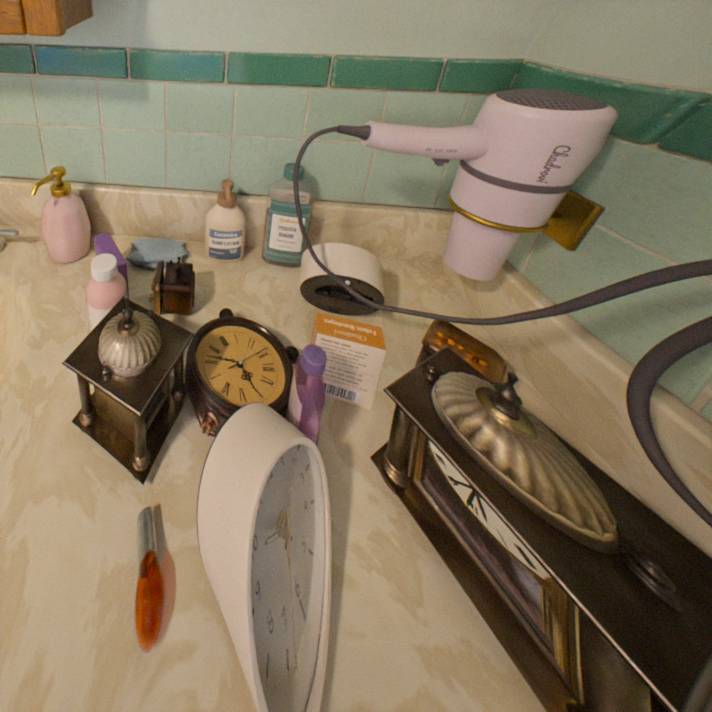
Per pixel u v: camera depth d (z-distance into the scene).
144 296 0.623
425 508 0.412
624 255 0.447
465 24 0.547
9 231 0.690
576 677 0.371
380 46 0.572
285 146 0.647
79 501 0.409
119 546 0.389
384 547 0.401
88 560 0.386
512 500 0.346
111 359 0.394
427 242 0.673
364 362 0.451
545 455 0.344
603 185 0.456
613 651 0.328
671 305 0.430
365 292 0.535
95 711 0.353
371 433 0.459
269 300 0.617
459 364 0.416
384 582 0.390
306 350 0.394
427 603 0.390
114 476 0.421
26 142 0.705
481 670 0.381
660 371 0.407
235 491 0.325
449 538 0.403
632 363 0.460
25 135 0.699
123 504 0.406
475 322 0.441
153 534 0.380
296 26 0.574
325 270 0.509
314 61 0.580
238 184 0.688
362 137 0.467
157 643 0.363
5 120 0.692
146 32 0.604
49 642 0.368
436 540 0.400
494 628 0.382
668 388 0.446
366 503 0.417
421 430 0.366
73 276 0.659
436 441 0.360
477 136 0.443
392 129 0.457
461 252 0.505
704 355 0.425
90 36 0.618
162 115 0.651
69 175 0.724
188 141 0.665
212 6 0.577
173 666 0.358
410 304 0.612
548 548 0.335
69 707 0.355
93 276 0.510
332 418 0.468
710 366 0.424
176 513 0.401
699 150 0.407
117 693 0.355
